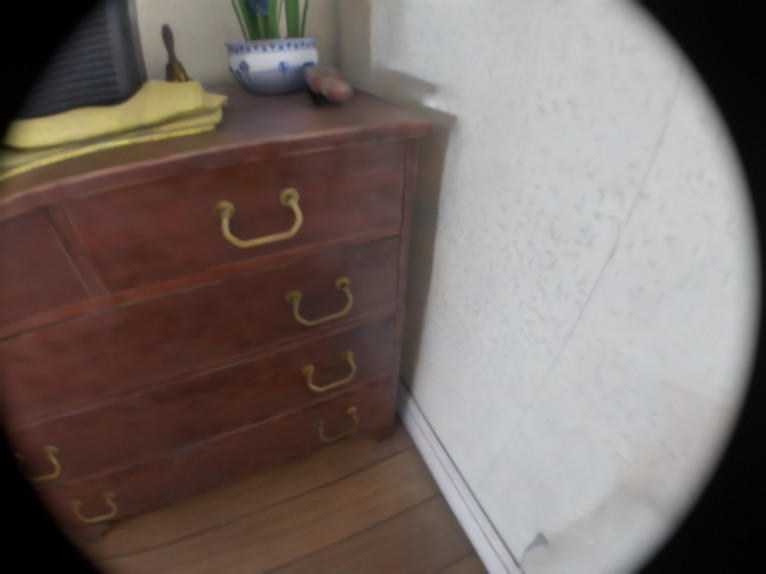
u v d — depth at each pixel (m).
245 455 0.723
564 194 0.341
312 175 0.418
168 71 0.563
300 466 0.906
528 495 0.531
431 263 0.636
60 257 0.344
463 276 0.552
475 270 0.518
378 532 0.779
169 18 0.590
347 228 0.486
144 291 0.415
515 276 0.442
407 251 0.562
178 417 0.569
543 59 0.313
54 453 0.493
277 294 0.503
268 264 0.469
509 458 0.560
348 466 0.907
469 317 0.567
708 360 0.242
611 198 0.294
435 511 0.815
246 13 0.490
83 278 0.372
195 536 0.757
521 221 0.407
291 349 0.585
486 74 0.388
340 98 0.380
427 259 0.645
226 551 0.736
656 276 0.273
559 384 0.415
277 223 0.437
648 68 0.227
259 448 0.728
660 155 0.243
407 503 0.832
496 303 0.493
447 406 0.735
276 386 0.627
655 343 0.287
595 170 0.301
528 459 0.511
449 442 0.774
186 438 0.610
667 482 0.293
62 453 0.504
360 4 0.604
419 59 0.496
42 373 0.410
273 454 0.766
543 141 0.345
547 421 0.451
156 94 0.410
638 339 0.303
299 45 0.530
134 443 0.562
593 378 0.364
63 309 0.380
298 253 0.479
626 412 0.331
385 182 0.467
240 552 0.737
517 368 0.486
